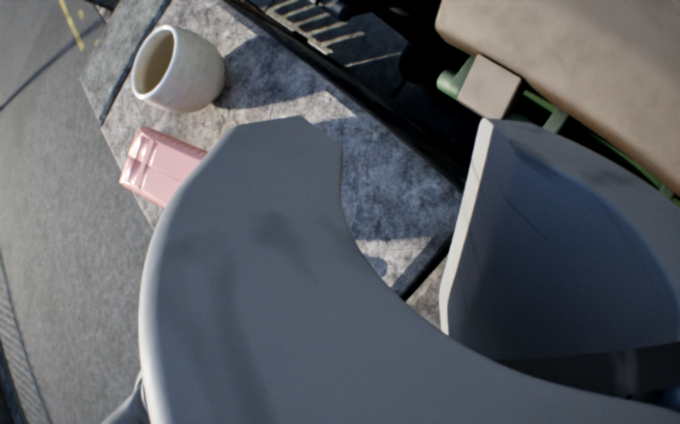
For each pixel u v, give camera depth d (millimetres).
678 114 323
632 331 54
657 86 332
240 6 1369
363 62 1790
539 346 83
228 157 75
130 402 419
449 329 123
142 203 871
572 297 72
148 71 749
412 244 548
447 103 1573
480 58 470
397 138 586
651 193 66
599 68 373
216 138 765
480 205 103
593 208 65
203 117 794
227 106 763
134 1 1043
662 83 327
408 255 549
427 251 541
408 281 553
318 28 1945
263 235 53
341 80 1208
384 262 566
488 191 98
